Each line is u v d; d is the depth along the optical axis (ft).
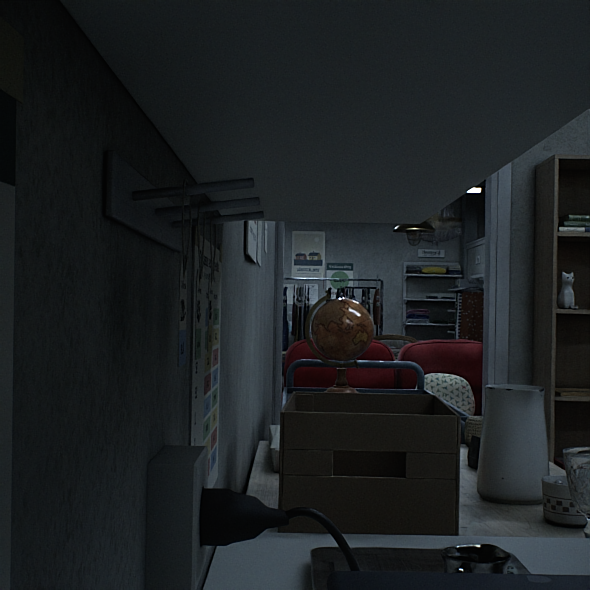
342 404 5.183
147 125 1.819
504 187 13.934
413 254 47.121
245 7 1.118
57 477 1.166
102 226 1.411
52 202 1.118
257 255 7.168
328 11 1.128
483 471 5.286
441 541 3.772
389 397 5.171
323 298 9.876
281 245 13.922
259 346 8.201
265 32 1.218
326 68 1.393
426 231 25.726
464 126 1.805
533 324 13.922
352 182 2.617
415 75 1.424
